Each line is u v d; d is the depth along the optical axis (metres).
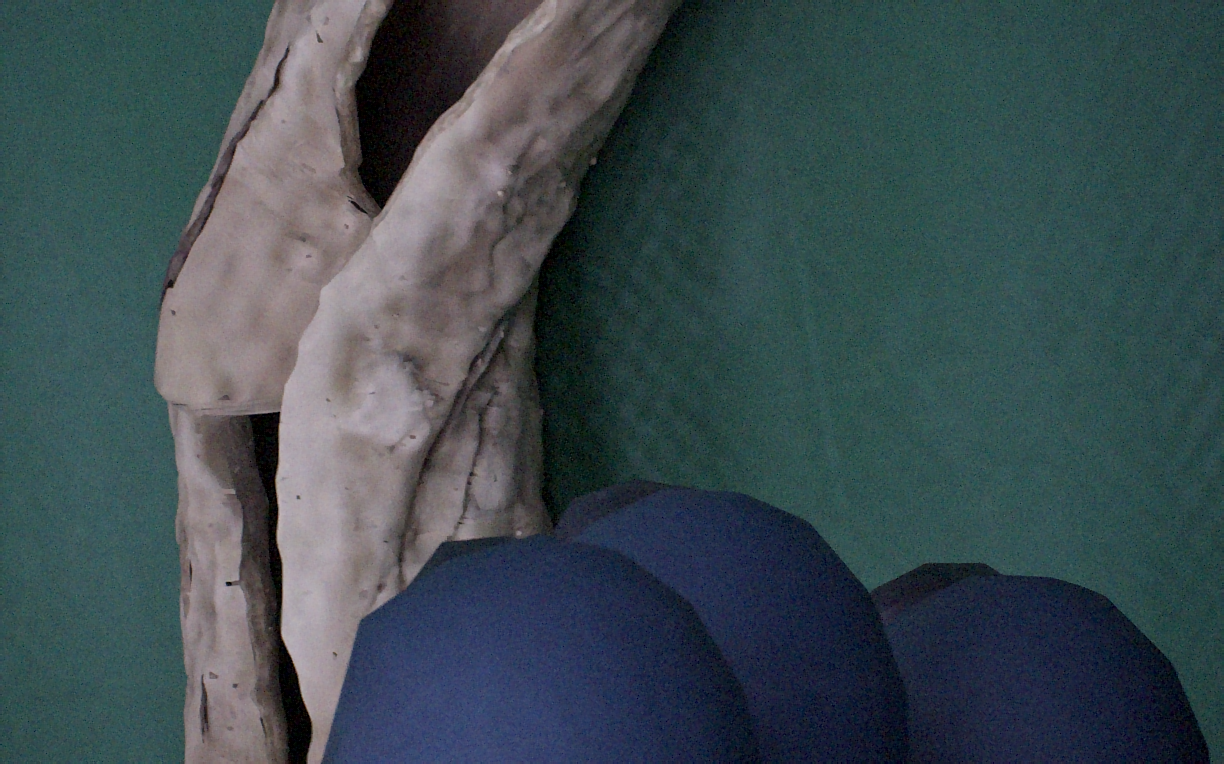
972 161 0.153
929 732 0.092
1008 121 0.152
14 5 0.174
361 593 0.149
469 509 0.152
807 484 0.159
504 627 0.068
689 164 0.159
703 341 0.160
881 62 0.154
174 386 0.151
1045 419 0.154
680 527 0.083
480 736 0.067
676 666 0.068
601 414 0.163
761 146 0.157
